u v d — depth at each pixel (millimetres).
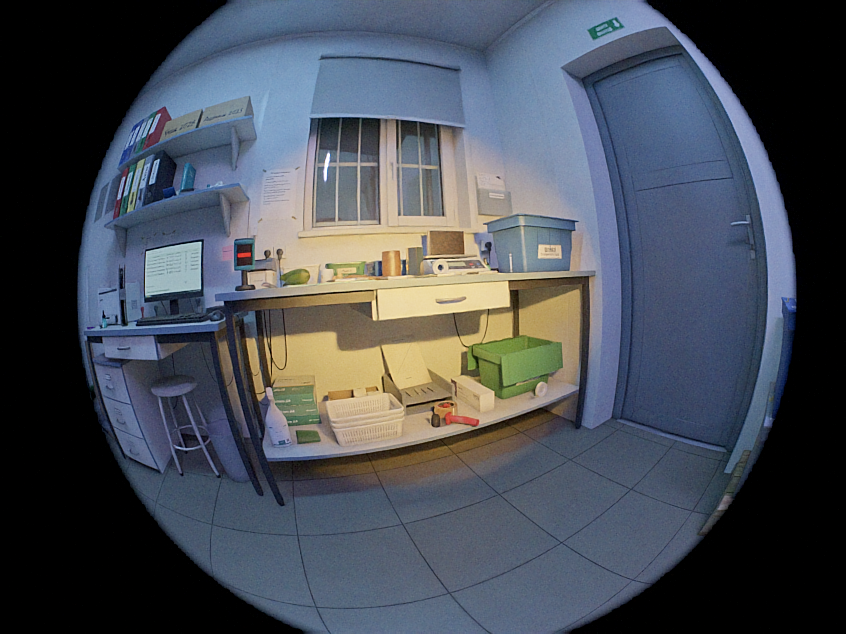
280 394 1168
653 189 1154
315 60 1431
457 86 1831
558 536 683
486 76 1942
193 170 1132
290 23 1135
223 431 1054
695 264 982
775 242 361
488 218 1961
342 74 1510
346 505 950
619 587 279
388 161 1819
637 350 1353
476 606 413
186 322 836
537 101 1552
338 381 1627
